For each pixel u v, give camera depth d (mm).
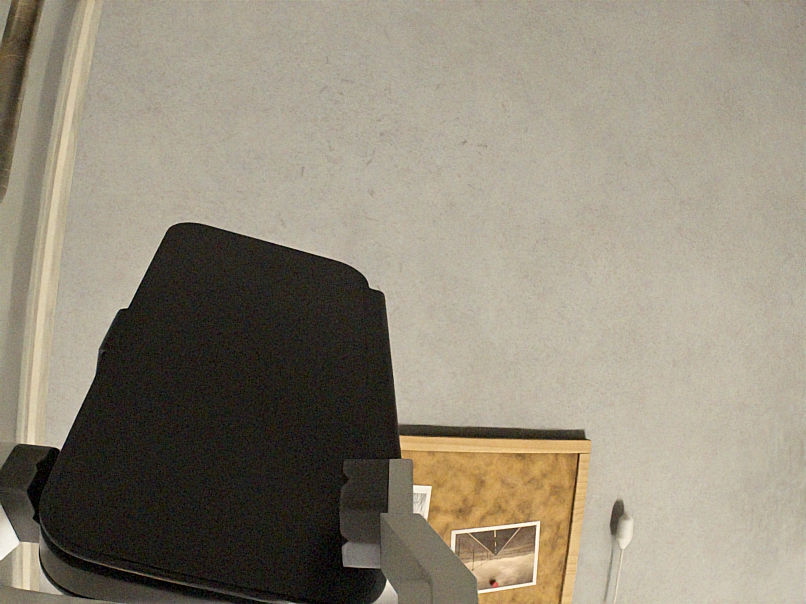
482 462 850
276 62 820
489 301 878
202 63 794
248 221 798
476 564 838
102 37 763
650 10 995
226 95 800
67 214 742
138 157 768
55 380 727
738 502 988
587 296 921
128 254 758
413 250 853
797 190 1070
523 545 858
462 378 861
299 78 826
